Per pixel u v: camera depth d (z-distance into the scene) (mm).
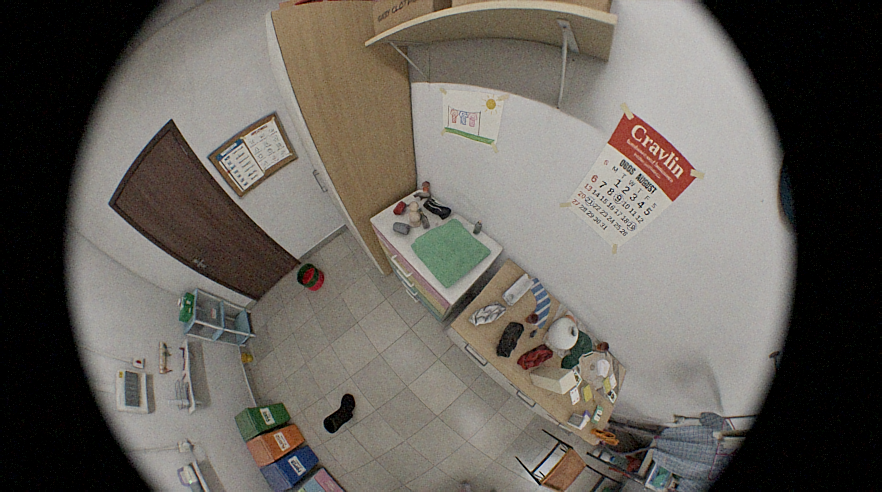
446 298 707
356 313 1490
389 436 848
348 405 931
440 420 951
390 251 1009
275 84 512
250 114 523
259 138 695
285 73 224
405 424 926
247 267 1173
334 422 669
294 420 776
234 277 1062
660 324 224
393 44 298
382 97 539
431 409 1013
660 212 175
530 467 541
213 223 681
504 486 455
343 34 229
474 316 671
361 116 549
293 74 245
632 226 273
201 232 595
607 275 420
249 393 721
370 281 1685
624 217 287
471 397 1062
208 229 652
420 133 778
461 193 868
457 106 517
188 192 377
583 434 281
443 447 794
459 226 859
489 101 417
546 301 705
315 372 1119
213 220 672
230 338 947
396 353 1296
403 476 597
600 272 445
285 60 189
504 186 628
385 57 392
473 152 632
